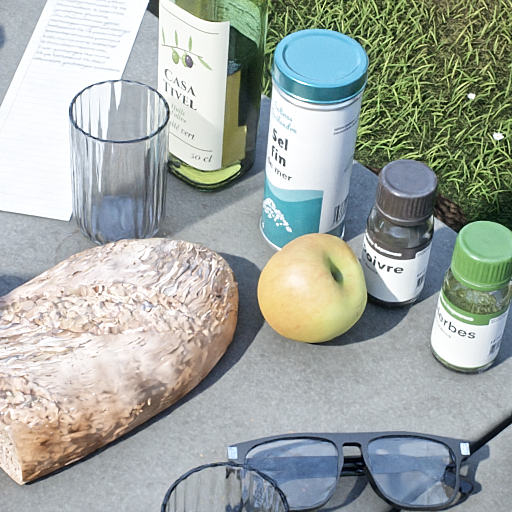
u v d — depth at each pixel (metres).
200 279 0.970
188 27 1.003
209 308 0.961
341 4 2.712
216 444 0.936
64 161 1.110
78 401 0.900
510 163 2.462
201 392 0.964
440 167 2.448
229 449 0.900
